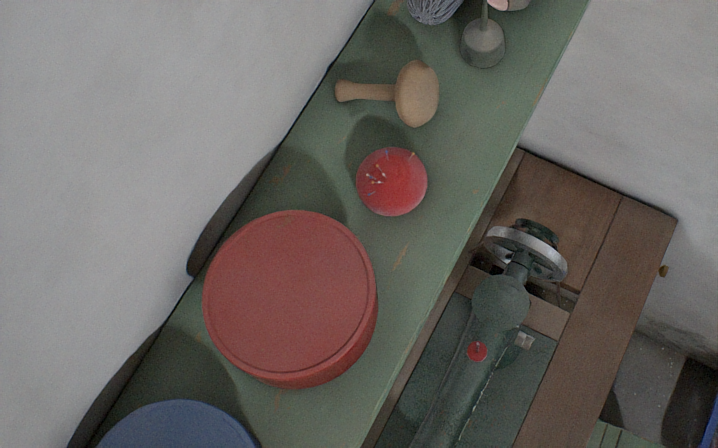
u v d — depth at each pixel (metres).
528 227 1.235
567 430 1.344
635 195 1.527
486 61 0.933
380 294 0.831
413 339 0.814
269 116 0.852
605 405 2.091
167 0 0.605
